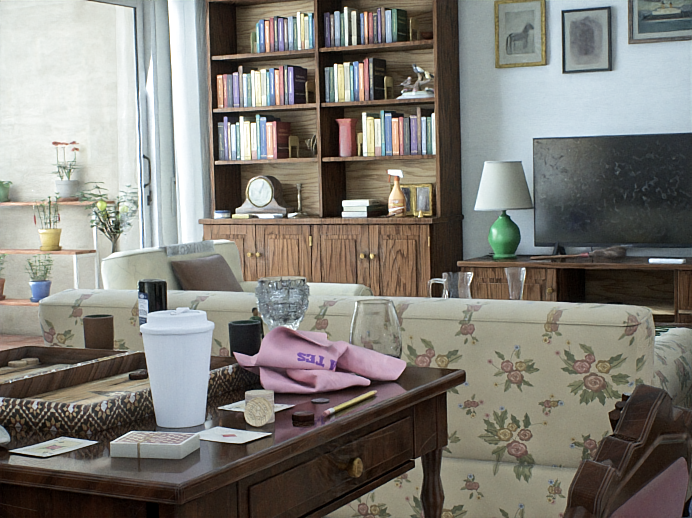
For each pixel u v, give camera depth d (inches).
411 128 261.96
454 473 126.66
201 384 63.58
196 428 63.11
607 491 48.83
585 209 247.40
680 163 238.05
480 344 123.60
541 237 252.08
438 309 127.01
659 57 247.49
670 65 246.61
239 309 137.16
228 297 140.02
